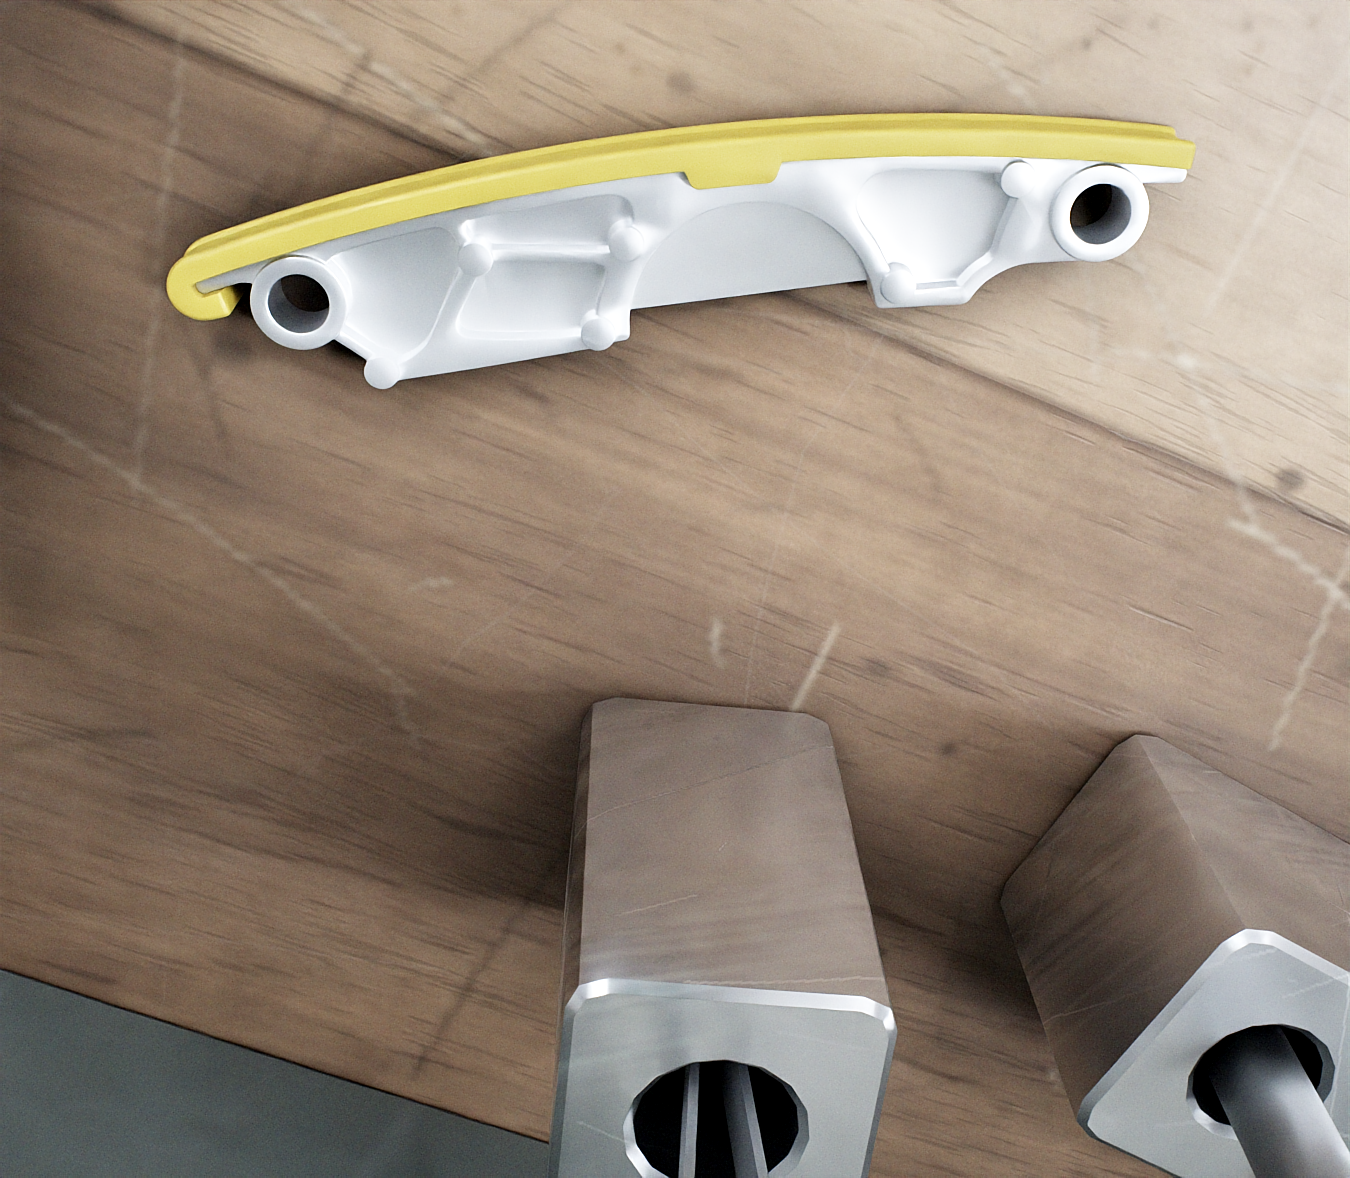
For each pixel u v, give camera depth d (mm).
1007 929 228
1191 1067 181
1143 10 179
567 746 215
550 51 180
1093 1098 183
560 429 197
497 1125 240
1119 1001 187
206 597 205
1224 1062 182
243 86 181
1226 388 197
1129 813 204
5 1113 205
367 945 227
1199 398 197
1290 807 221
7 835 219
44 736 213
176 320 191
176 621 207
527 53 180
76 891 222
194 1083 222
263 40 179
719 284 185
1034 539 204
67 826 218
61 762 214
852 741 215
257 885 222
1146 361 195
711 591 206
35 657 208
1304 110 184
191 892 223
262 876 222
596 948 162
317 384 195
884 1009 159
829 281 185
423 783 216
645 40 180
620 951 162
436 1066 235
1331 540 205
